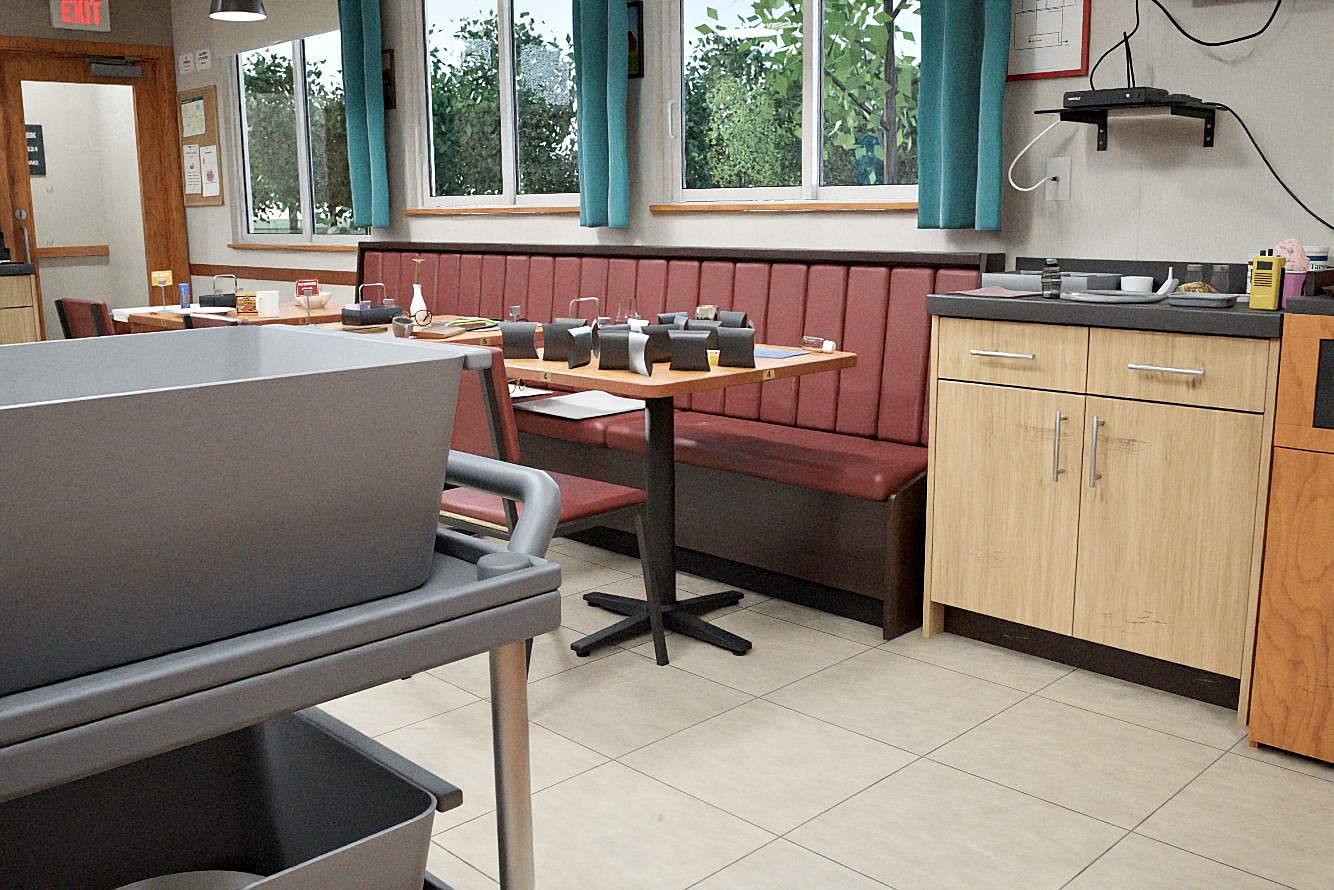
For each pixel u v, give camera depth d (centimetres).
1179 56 294.2
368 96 525.7
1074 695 281.8
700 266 410.0
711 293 404.5
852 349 364.1
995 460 299.2
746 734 263.5
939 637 321.5
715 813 228.9
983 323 296.2
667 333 300.4
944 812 227.9
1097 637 286.1
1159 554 272.2
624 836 220.7
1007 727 265.0
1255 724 249.4
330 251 599.7
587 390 450.6
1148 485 271.8
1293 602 240.5
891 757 251.4
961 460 306.3
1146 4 298.1
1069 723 266.5
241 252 670.0
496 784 93.0
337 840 102.8
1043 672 296.1
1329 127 272.3
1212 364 257.6
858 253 359.3
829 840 218.4
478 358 89.7
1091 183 315.4
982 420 300.3
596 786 240.2
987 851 213.7
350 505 83.5
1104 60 307.9
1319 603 236.9
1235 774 240.6
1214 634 265.5
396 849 88.6
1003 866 208.6
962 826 222.6
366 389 81.9
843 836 219.8
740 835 220.6
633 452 379.2
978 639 318.5
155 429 72.2
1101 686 286.8
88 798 107.0
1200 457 262.3
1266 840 215.0
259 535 79.1
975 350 294.3
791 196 394.0
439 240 530.9
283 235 642.9
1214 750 251.6
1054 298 286.4
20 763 64.4
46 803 104.5
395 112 541.6
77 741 66.4
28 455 67.3
